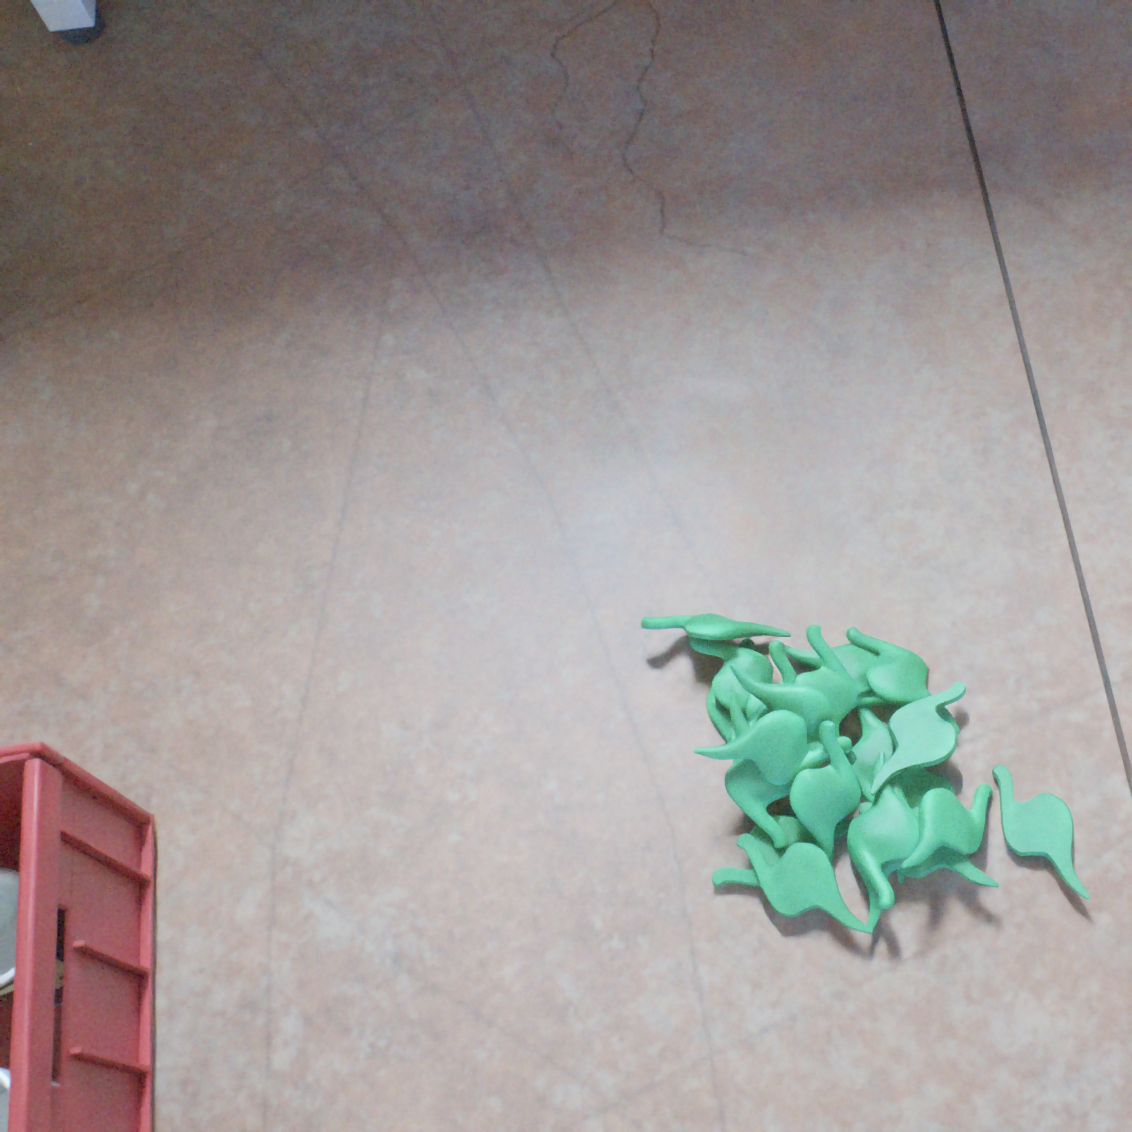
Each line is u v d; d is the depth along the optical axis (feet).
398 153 4.714
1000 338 4.420
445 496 4.184
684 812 3.793
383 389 4.335
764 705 3.778
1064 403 4.323
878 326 4.436
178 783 3.821
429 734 3.880
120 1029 3.405
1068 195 4.651
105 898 3.440
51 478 4.204
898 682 3.861
